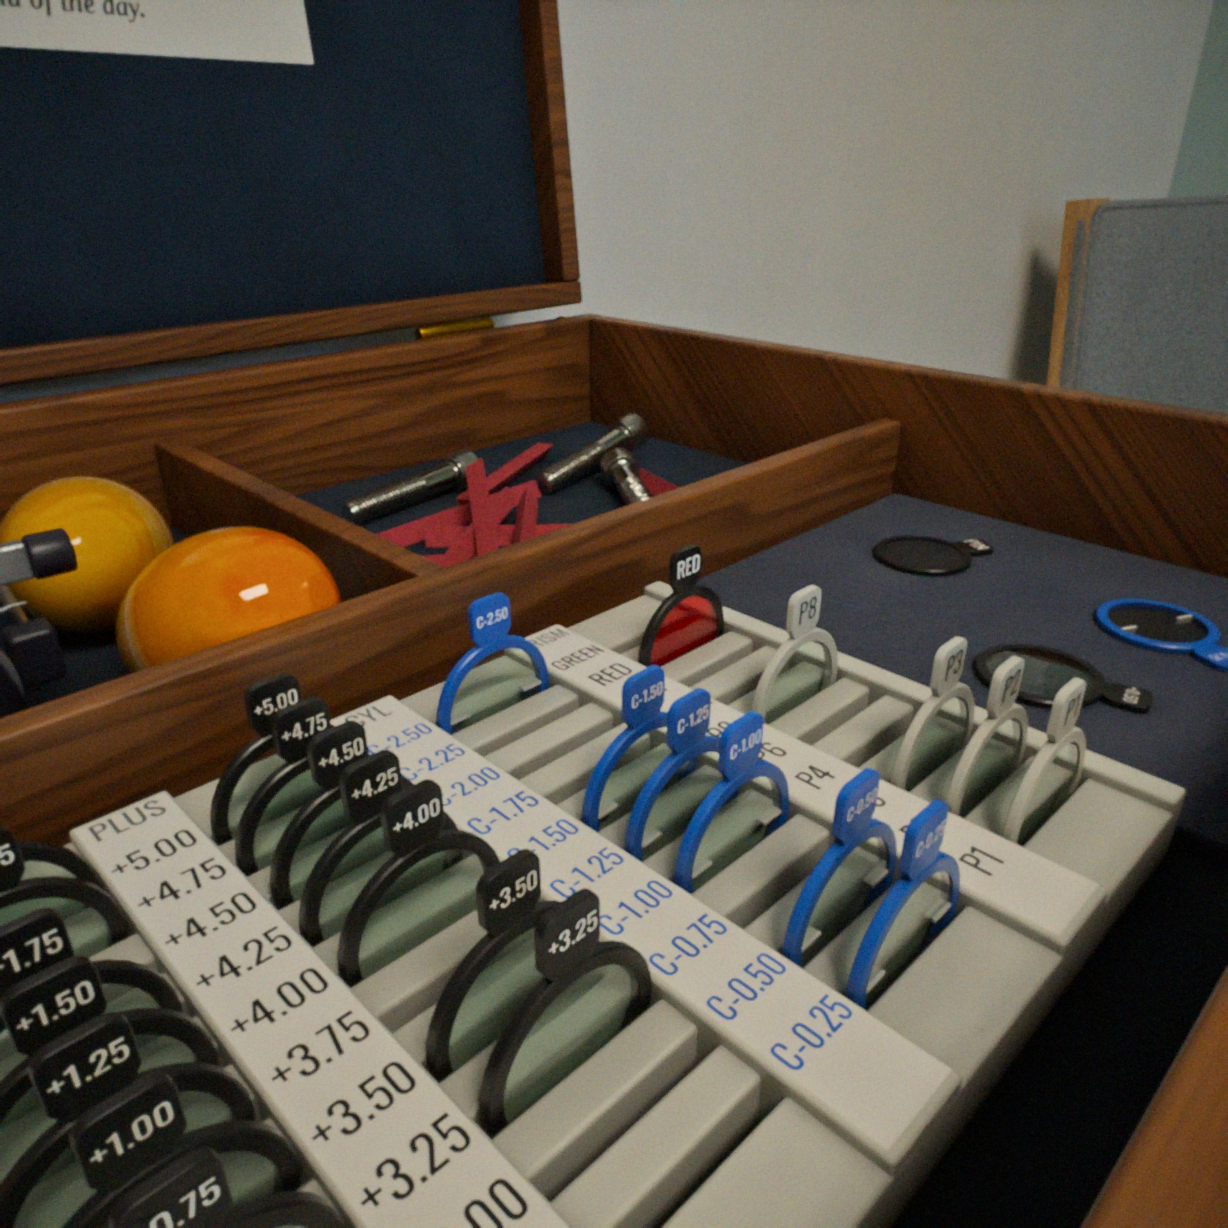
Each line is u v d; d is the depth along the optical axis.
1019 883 0.195
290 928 0.184
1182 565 0.381
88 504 0.308
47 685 0.309
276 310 0.481
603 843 0.207
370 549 0.308
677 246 0.774
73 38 0.397
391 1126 0.147
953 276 1.105
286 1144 0.139
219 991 0.171
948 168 1.024
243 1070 0.157
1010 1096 0.174
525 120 0.559
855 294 0.975
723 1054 0.162
